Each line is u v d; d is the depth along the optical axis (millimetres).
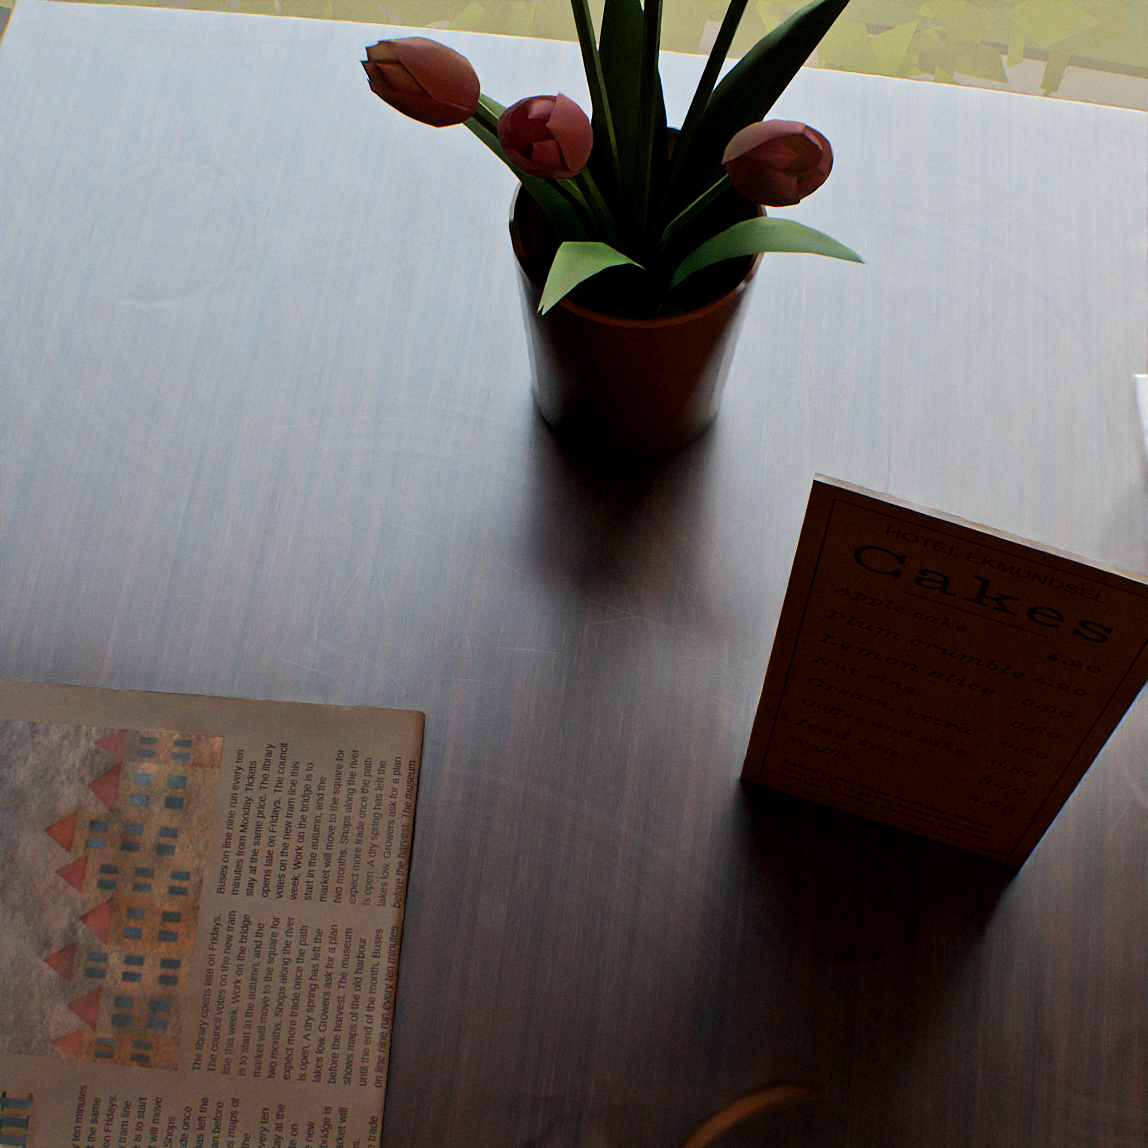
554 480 727
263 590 706
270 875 651
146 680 689
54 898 646
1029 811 621
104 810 661
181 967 637
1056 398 747
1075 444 738
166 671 691
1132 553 718
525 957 647
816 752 637
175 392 742
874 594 533
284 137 797
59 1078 619
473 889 658
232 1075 621
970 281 770
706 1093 628
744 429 738
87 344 751
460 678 692
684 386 683
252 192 785
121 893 648
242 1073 621
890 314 762
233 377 745
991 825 641
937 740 599
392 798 663
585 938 651
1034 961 649
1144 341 759
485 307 761
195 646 695
